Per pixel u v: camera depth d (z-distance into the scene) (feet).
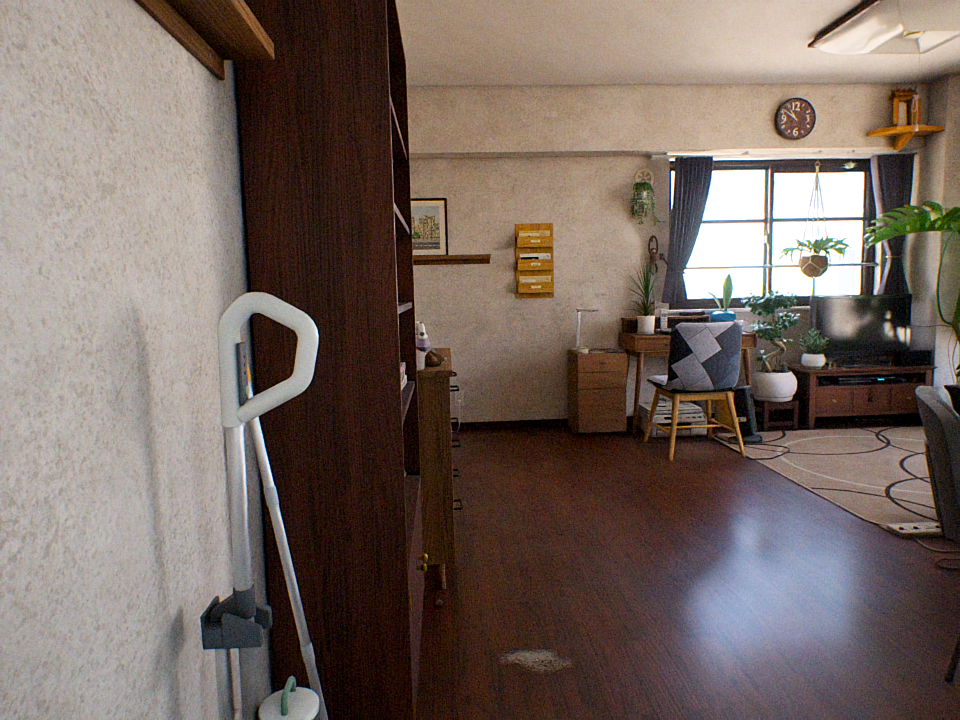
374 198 4.397
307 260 4.412
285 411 4.508
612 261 16.399
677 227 15.939
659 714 5.378
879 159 16.068
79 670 2.332
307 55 4.277
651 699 5.576
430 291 16.194
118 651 2.606
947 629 6.577
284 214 4.372
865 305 15.982
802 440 14.485
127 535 2.707
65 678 2.246
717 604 7.207
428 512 7.502
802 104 15.517
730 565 8.200
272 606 4.645
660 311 16.175
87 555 2.405
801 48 13.205
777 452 13.508
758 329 15.367
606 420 15.396
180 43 3.410
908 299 16.029
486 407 16.583
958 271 15.624
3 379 1.979
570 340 16.540
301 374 3.075
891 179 16.101
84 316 2.434
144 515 2.863
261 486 4.655
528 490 11.464
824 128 15.695
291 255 4.402
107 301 2.604
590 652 6.319
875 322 16.043
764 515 9.941
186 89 3.491
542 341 16.498
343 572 4.652
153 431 2.975
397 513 4.632
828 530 9.278
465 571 8.214
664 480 11.859
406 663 4.751
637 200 15.872
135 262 2.851
